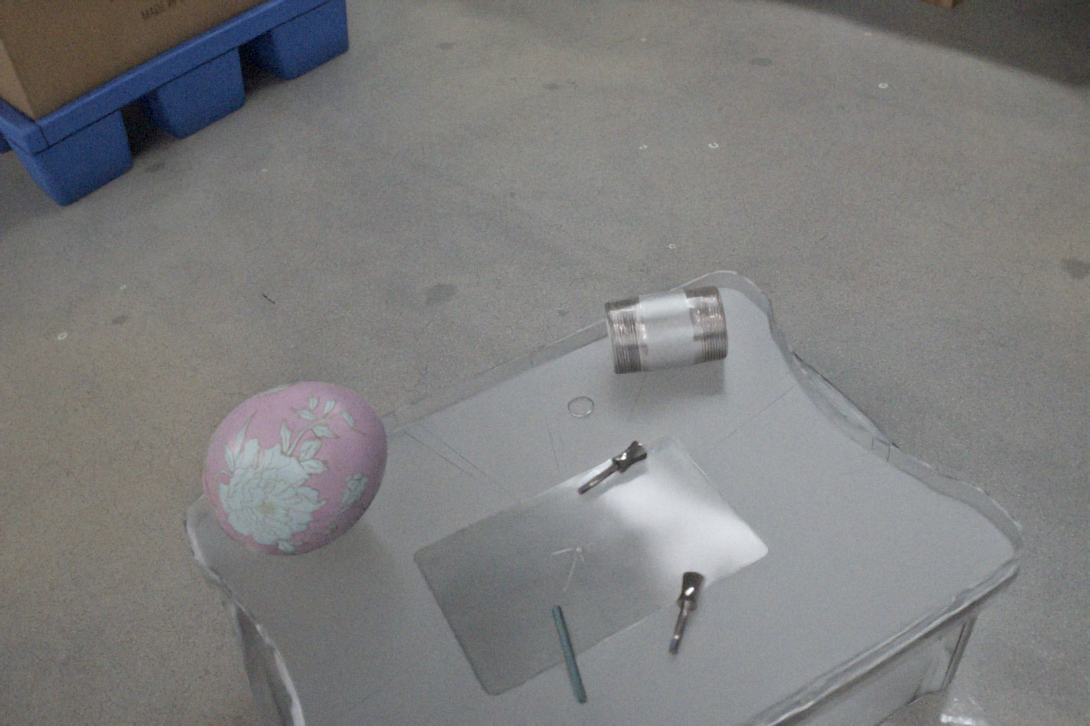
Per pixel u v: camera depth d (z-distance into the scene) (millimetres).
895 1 1617
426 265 1216
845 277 1097
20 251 1391
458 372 1065
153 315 1219
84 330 1217
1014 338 990
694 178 1281
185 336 1178
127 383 1126
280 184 1414
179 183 1464
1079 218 1122
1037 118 1295
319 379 1087
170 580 901
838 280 1095
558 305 1126
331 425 634
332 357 1111
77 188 1465
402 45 1716
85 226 1413
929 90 1381
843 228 1164
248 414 653
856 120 1341
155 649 844
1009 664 726
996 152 1245
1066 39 1459
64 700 811
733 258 1148
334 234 1296
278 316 1181
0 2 1271
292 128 1539
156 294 1253
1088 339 973
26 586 914
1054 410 910
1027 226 1123
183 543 934
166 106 1520
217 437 663
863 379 978
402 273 1211
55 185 1435
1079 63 1399
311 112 1571
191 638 849
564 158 1358
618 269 1160
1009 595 772
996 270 1072
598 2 1744
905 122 1323
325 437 630
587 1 1754
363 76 1644
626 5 1720
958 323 1018
